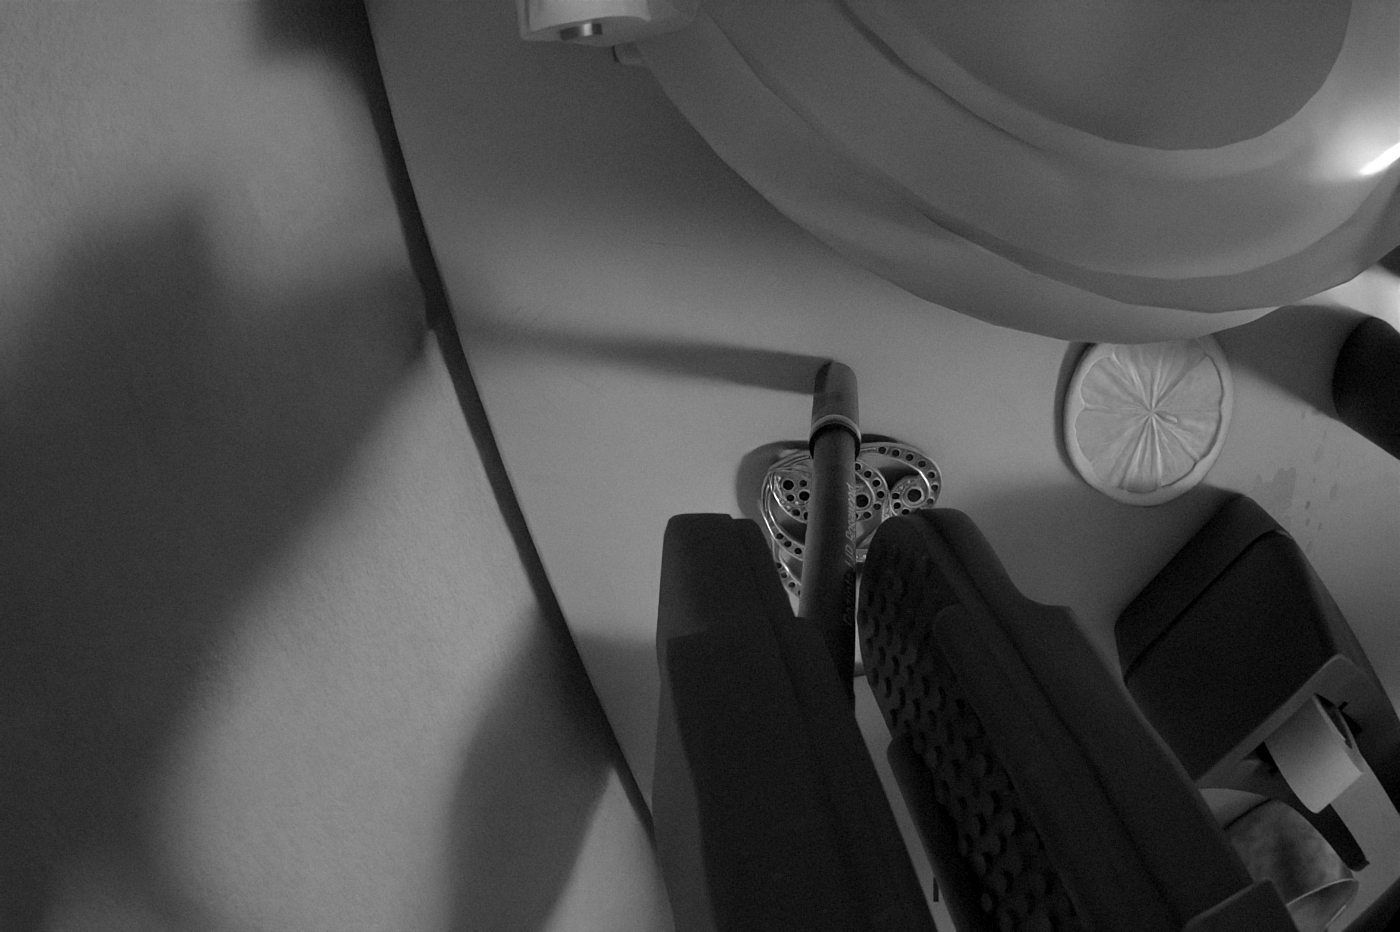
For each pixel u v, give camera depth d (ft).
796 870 0.165
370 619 0.530
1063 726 0.212
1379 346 0.429
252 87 0.441
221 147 0.415
